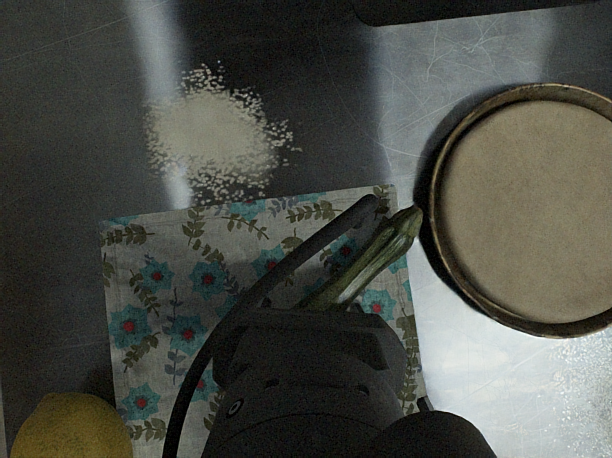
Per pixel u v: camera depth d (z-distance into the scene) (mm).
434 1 330
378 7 327
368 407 122
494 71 332
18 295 300
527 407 313
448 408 310
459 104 329
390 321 311
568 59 337
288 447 99
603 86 336
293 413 113
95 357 300
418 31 332
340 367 141
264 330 206
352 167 320
